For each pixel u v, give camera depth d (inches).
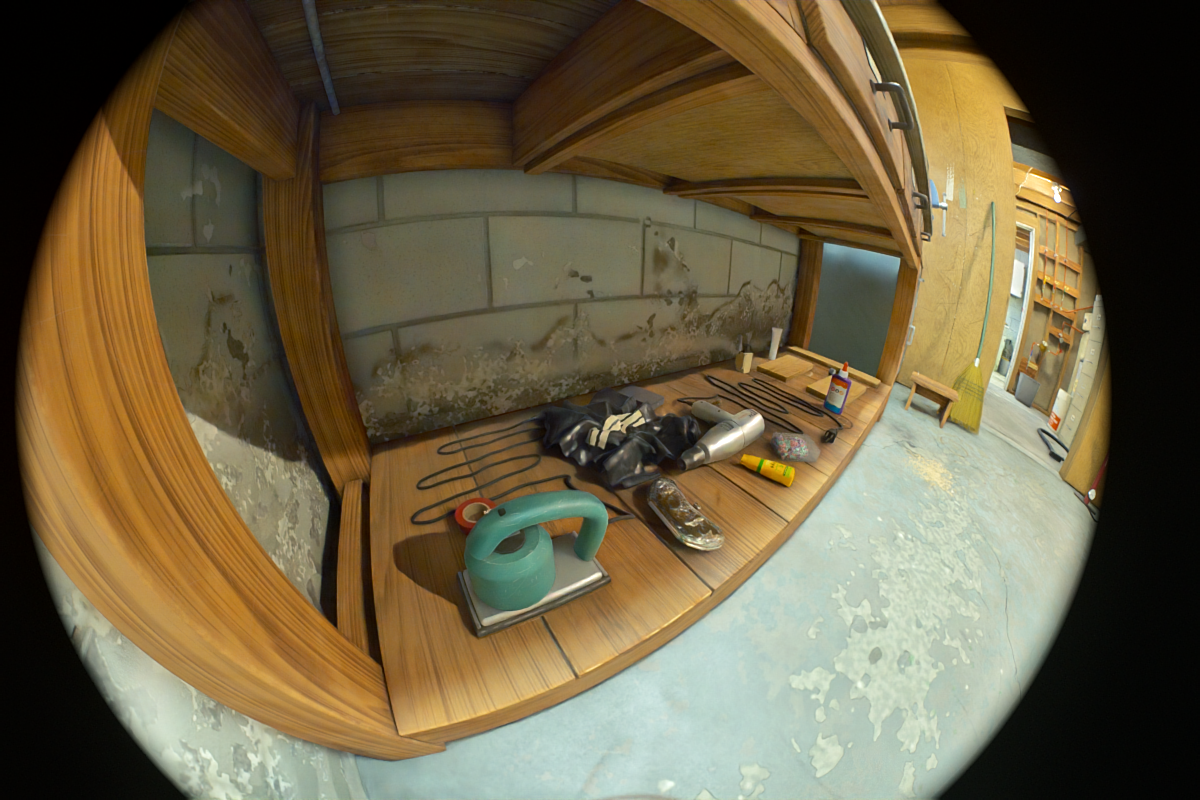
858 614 13.19
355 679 6.42
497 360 27.23
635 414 25.90
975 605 7.46
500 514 10.59
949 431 31.33
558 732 10.69
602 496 18.94
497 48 9.74
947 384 39.03
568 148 14.31
